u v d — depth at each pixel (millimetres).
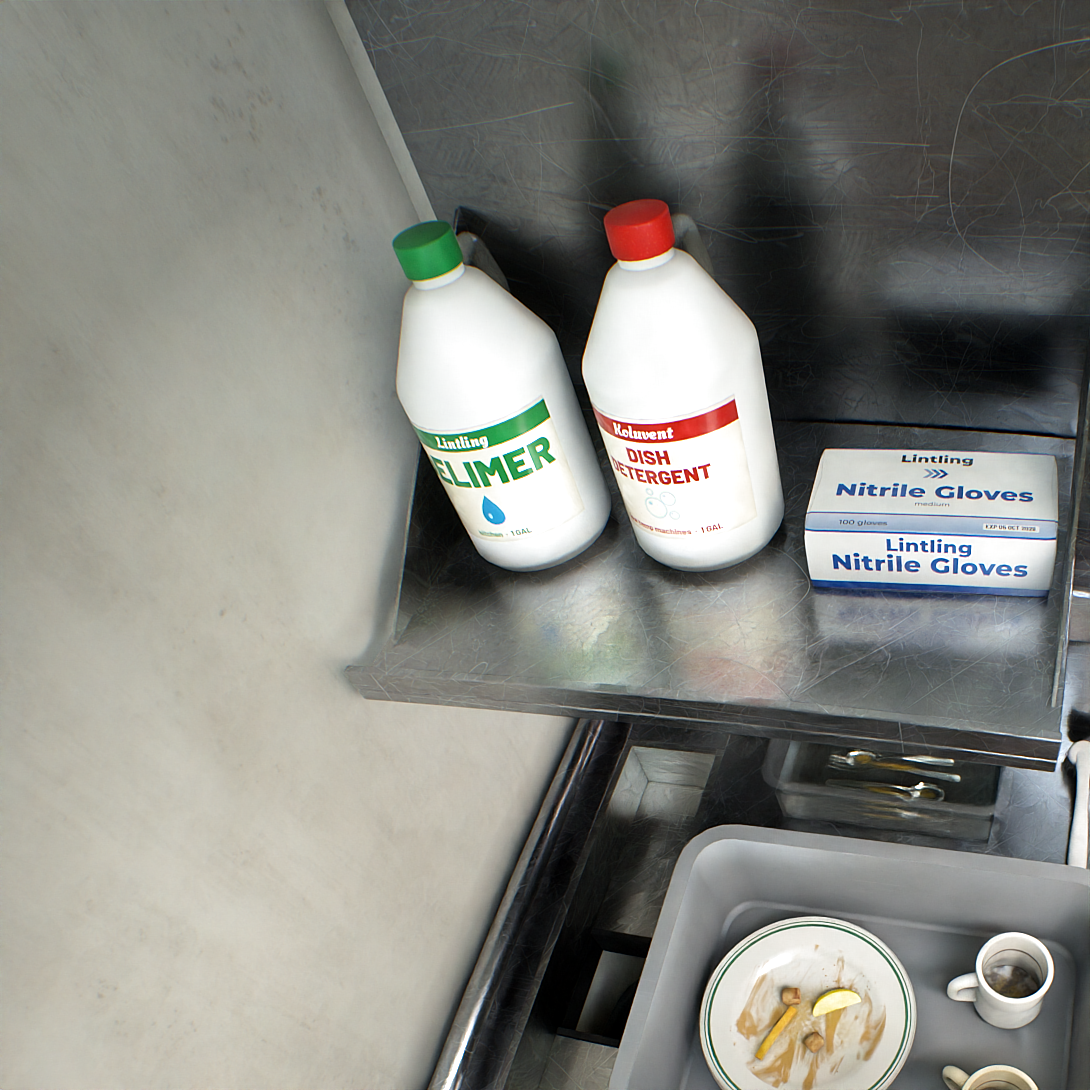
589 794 1249
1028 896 1005
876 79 587
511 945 1076
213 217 555
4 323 450
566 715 723
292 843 750
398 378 648
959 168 630
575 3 579
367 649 806
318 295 655
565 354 855
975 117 596
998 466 712
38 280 462
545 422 682
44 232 462
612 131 652
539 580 794
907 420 855
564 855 1203
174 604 587
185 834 631
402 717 878
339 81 632
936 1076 1005
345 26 619
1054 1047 1007
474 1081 1056
